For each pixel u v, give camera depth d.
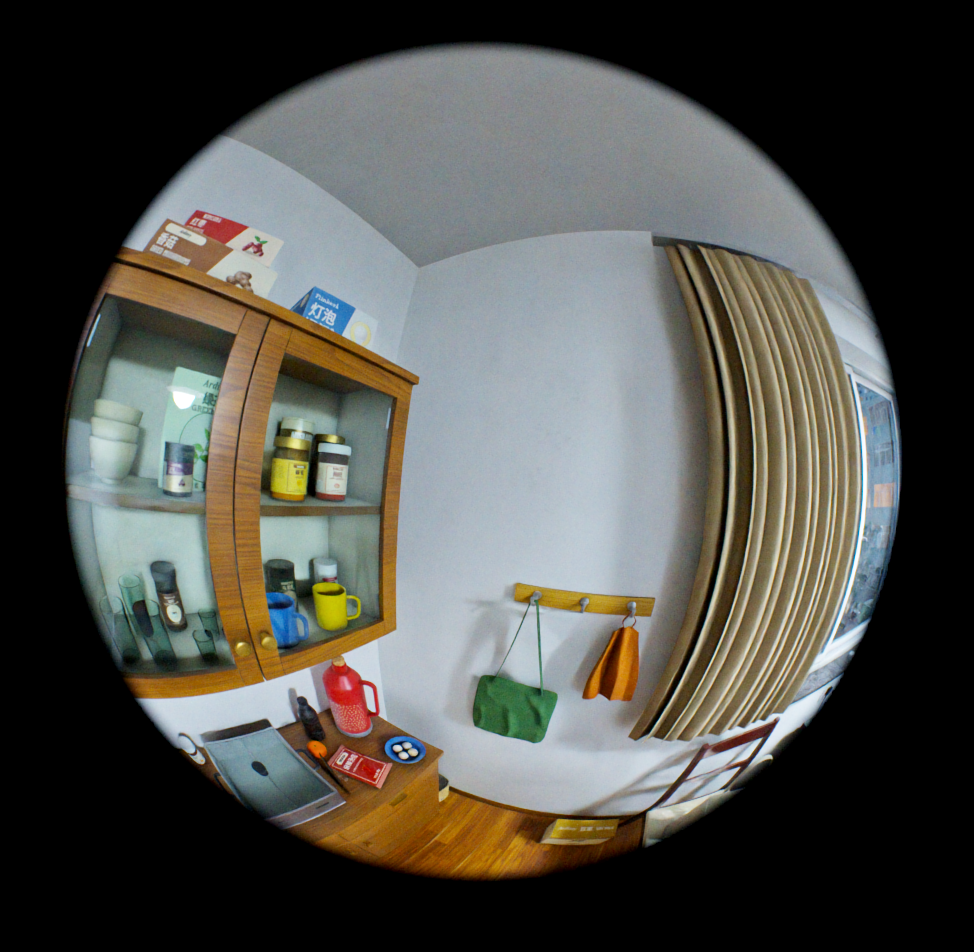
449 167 0.451
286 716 0.406
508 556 0.688
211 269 0.175
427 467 0.823
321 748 0.333
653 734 0.344
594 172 0.398
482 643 0.686
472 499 0.749
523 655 0.631
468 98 0.178
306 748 0.323
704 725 0.262
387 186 0.505
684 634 0.395
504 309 0.771
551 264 0.717
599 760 0.434
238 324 0.238
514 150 0.373
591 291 0.656
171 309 0.125
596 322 0.645
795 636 0.195
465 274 0.858
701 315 0.436
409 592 0.809
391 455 0.572
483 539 0.723
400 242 0.802
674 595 0.491
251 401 0.285
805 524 0.258
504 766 0.564
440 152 0.386
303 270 0.522
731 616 0.339
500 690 0.595
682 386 0.536
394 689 0.808
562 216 0.624
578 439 0.645
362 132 0.251
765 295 0.316
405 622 0.807
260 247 0.247
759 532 0.336
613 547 0.579
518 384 0.727
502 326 0.767
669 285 0.549
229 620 0.221
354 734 0.461
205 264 0.160
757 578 0.323
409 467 0.853
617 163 0.333
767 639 0.258
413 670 0.777
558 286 0.701
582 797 0.379
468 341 0.812
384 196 0.549
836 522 0.194
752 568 0.331
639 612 0.513
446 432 0.807
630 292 0.604
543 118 0.234
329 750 0.358
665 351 0.559
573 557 0.618
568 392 0.666
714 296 0.420
